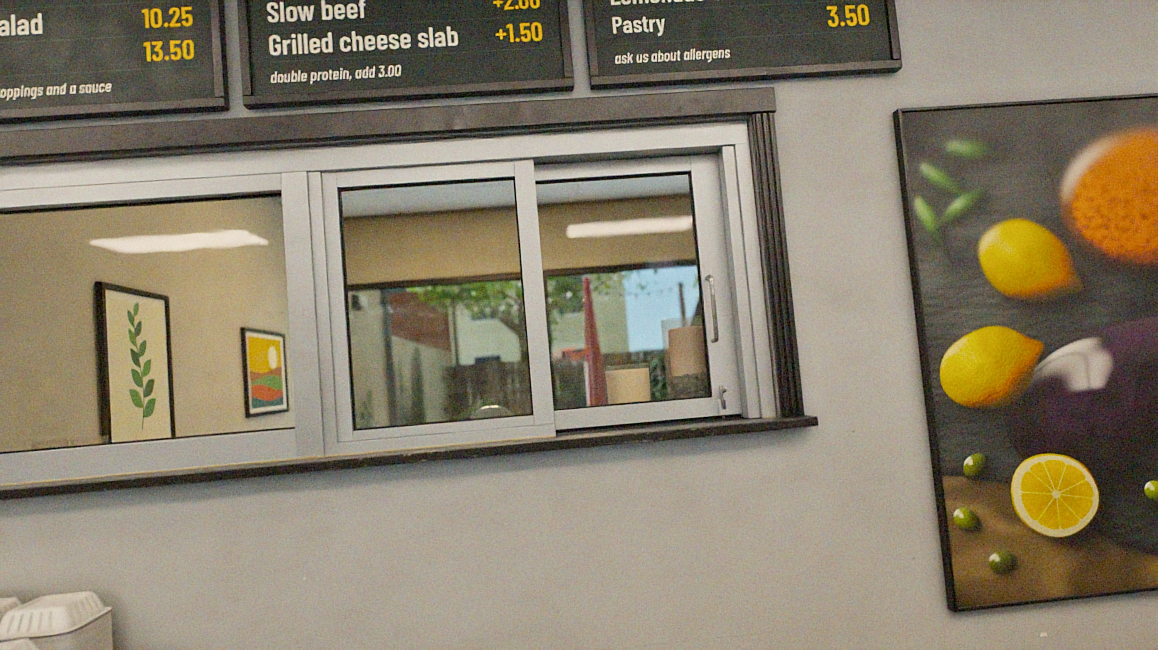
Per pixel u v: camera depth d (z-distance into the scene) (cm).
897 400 175.7
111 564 162.1
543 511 168.7
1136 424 176.7
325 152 172.8
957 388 174.5
